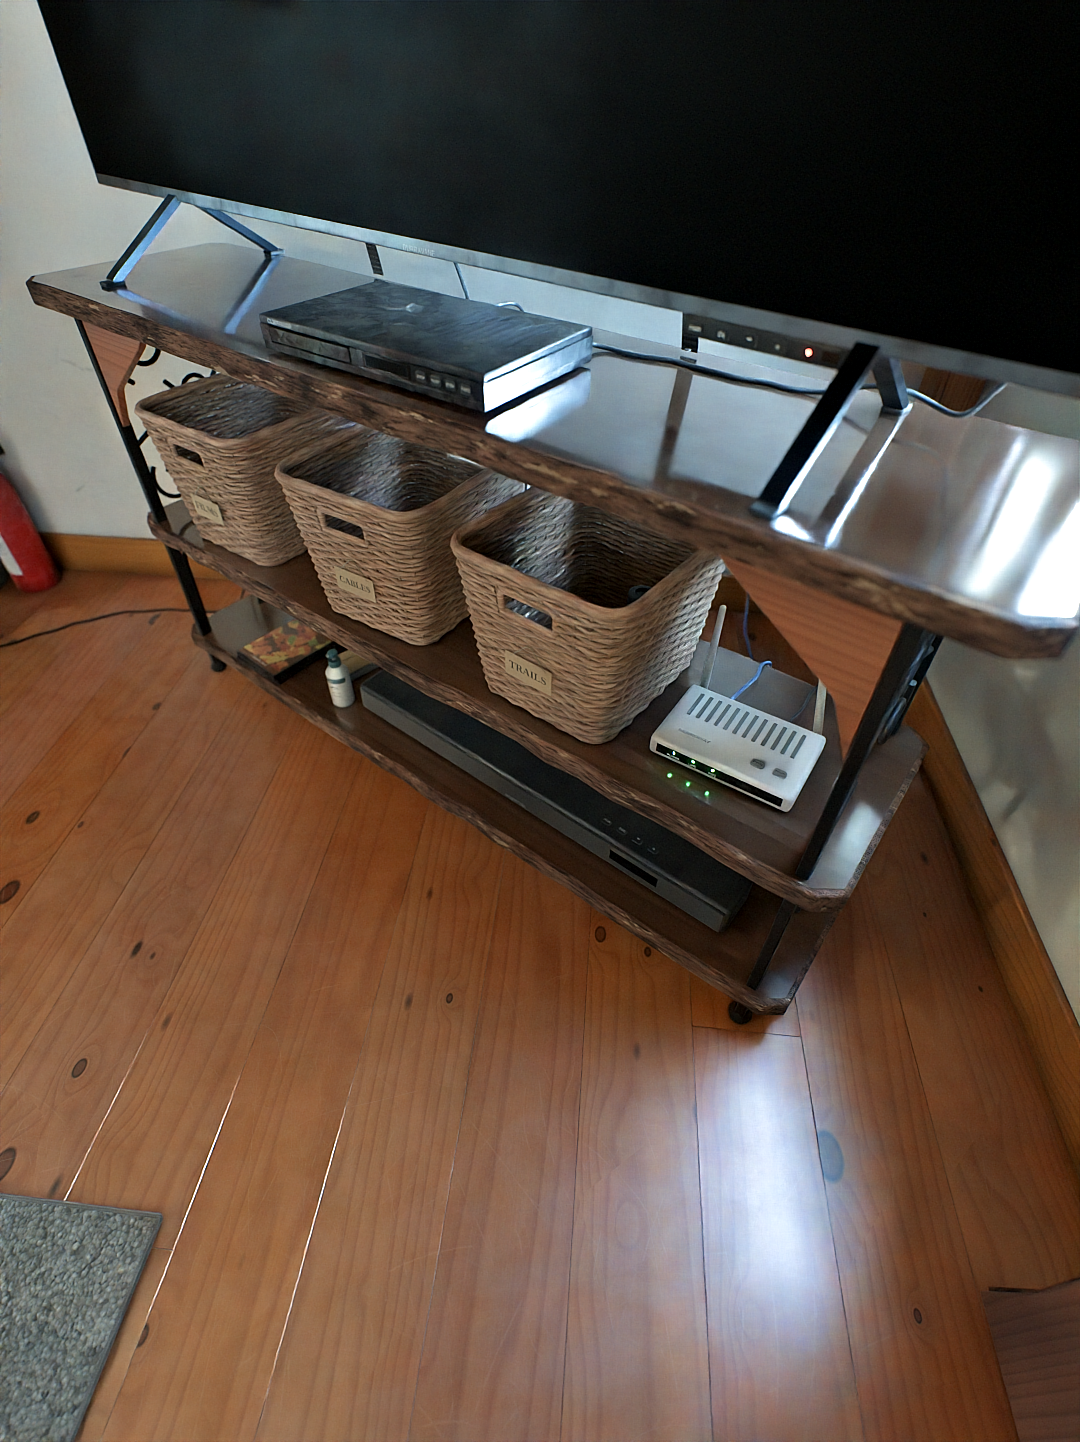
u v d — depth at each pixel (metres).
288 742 1.537
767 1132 1.000
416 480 1.307
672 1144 0.989
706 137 0.627
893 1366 0.826
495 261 0.832
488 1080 1.047
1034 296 0.544
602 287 0.765
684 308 0.720
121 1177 0.955
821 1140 0.994
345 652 1.537
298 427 1.209
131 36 1.019
